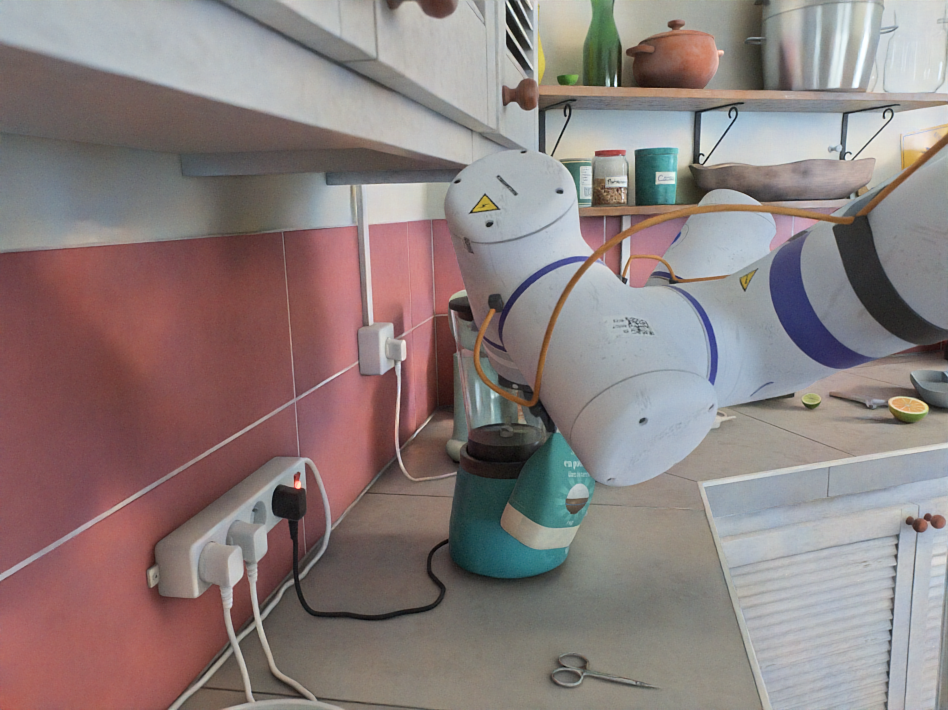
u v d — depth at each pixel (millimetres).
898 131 2192
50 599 594
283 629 890
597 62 1845
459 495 1007
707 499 1248
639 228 412
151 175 727
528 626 882
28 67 199
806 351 503
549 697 756
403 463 1453
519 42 1002
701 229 900
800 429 1611
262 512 862
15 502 558
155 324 718
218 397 831
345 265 1210
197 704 763
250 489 855
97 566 645
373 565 1042
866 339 471
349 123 383
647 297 521
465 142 671
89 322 630
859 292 451
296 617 915
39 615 583
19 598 564
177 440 756
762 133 2040
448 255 1791
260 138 622
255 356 914
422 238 1684
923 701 1711
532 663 812
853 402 1814
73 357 612
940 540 1637
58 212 609
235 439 869
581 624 884
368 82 411
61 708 609
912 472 1482
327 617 913
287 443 1006
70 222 622
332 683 788
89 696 640
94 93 381
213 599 828
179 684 769
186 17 240
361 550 1088
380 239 1388
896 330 452
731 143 2013
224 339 842
